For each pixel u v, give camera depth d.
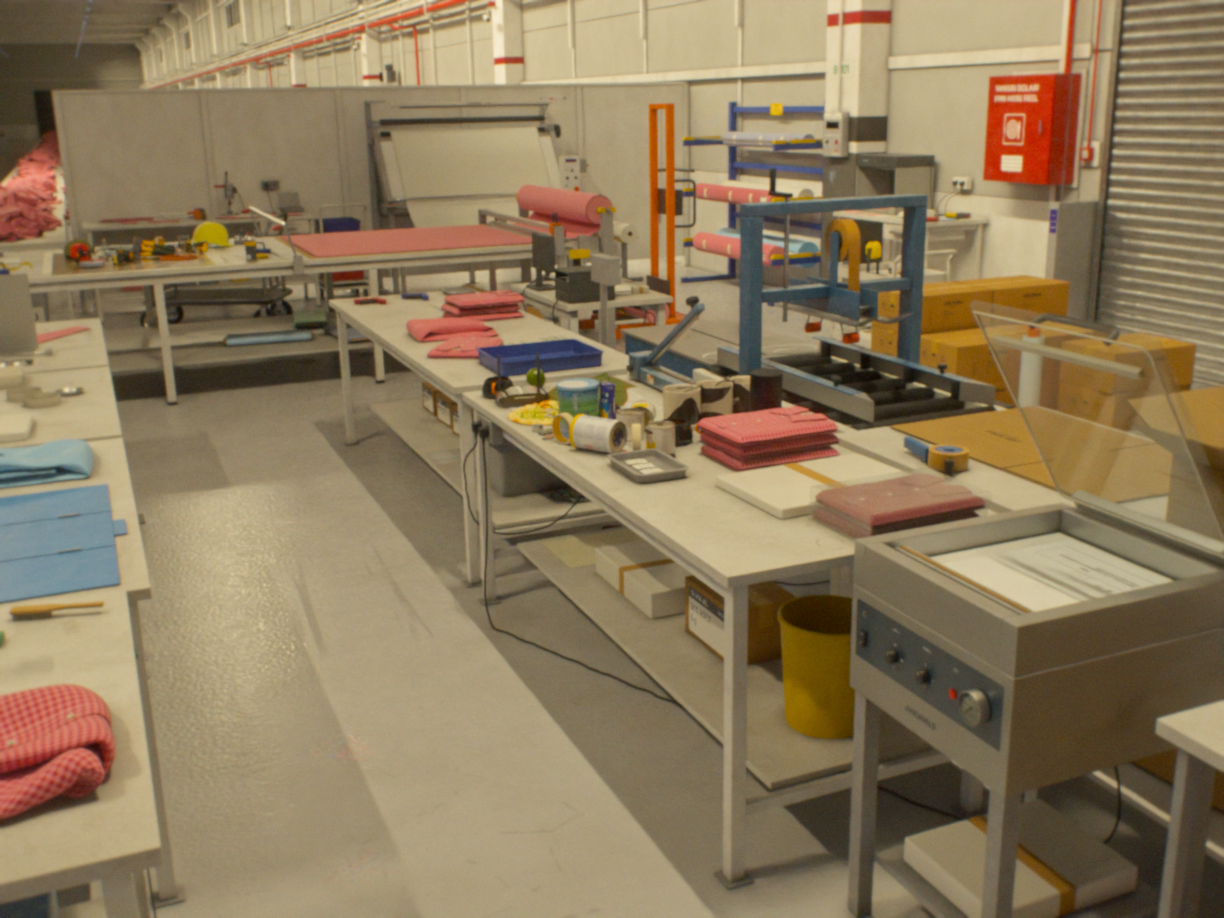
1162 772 2.950
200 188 11.689
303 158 11.992
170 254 8.234
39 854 1.617
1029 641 2.172
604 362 4.907
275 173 11.923
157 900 2.908
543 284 6.967
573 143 13.035
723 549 2.836
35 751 1.749
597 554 4.259
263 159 11.849
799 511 3.041
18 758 1.738
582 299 6.369
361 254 8.156
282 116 11.821
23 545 2.941
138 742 1.900
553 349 5.064
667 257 9.702
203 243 8.438
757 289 4.269
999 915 2.333
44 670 2.153
